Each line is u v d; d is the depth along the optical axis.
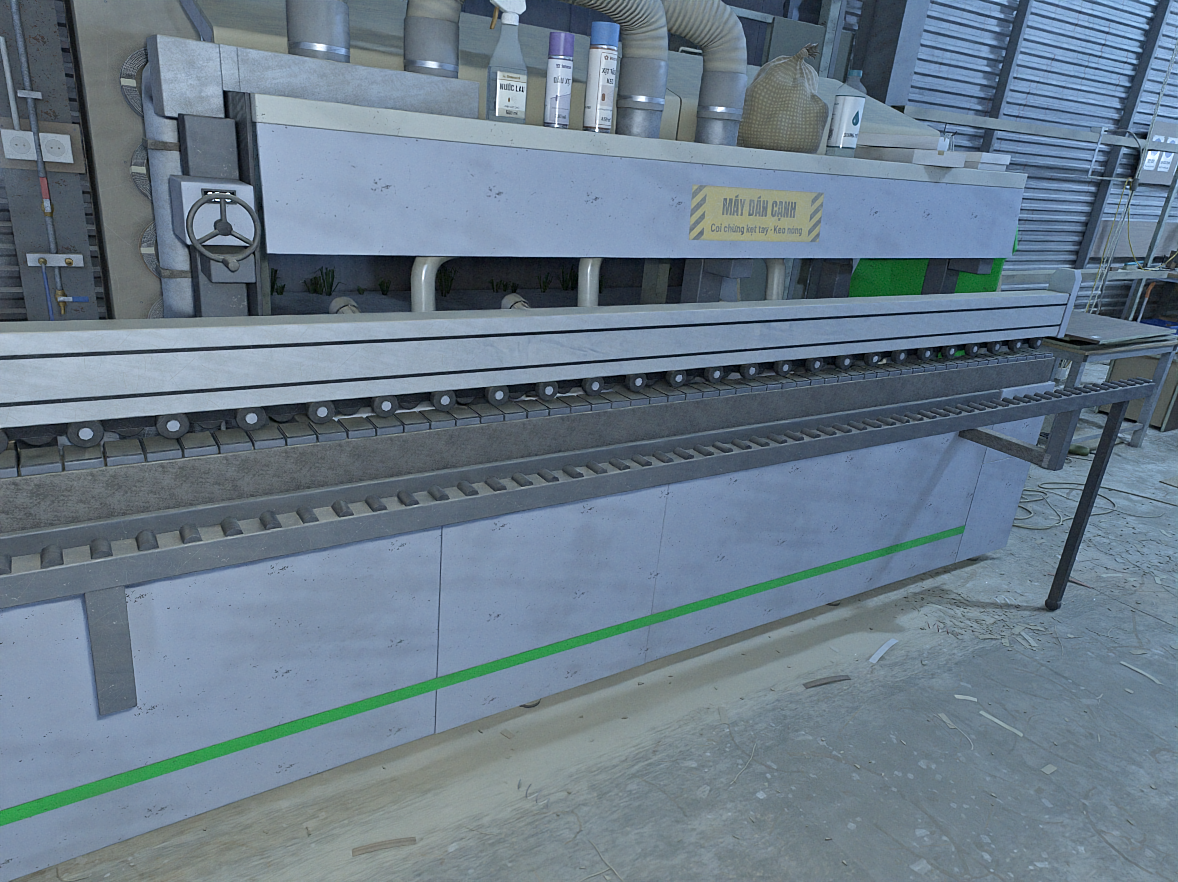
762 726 2.338
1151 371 5.649
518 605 2.107
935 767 2.251
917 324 2.654
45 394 1.390
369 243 1.679
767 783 2.127
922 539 3.104
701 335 2.156
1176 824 2.151
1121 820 2.141
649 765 2.149
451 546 1.928
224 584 1.656
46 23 2.553
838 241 2.444
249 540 1.278
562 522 2.092
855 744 2.305
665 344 2.098
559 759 2.138
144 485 1.523
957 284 3.137
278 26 1.887
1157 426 5.768
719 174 2.136
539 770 2.095
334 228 1.634
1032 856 1.996
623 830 1.940
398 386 1.731
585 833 1.921
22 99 2.581
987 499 3.273
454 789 2.011
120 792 1.690
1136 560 3.643
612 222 1.990
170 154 1.942
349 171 1.624
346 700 1.914
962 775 2.233
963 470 3.096
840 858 1.927
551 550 2.104
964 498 3.172
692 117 2.485
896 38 4.872
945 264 2.991
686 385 2.280
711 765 2.170
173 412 1.507
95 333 1.398
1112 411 2.867
